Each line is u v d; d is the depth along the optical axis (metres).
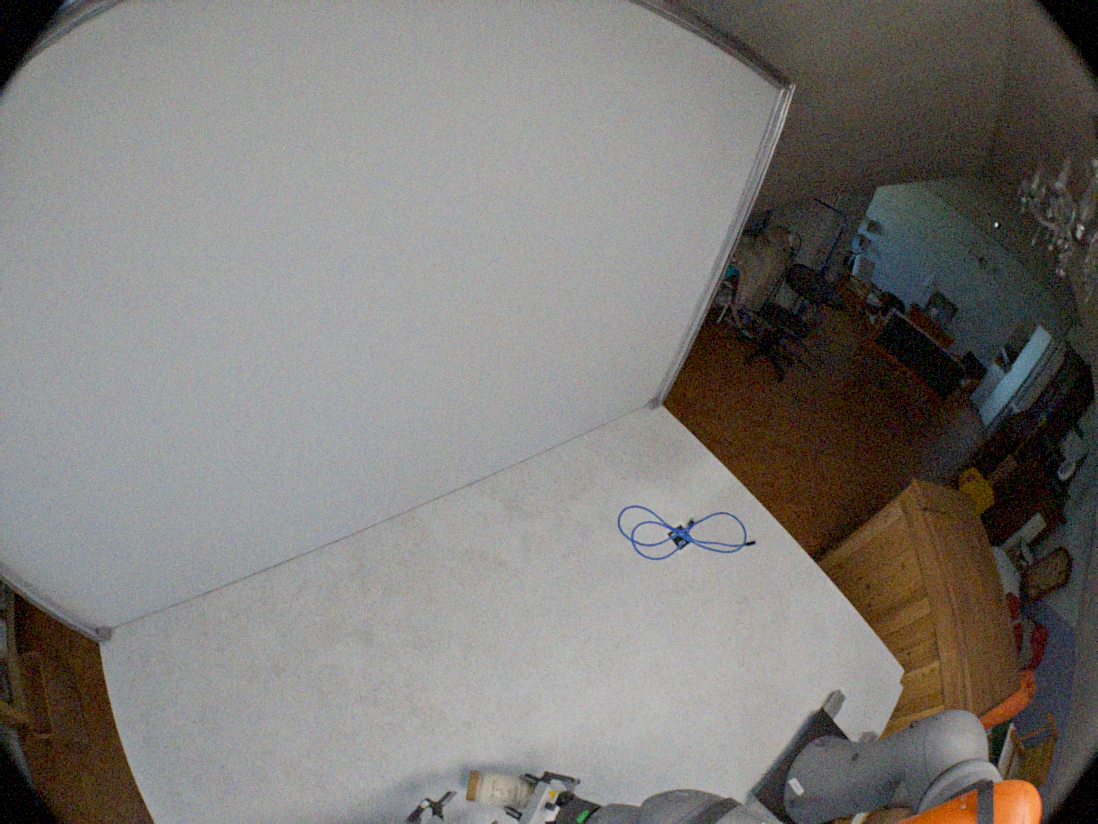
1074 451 1.267
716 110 0.560
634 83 0.448
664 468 1.131
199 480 0.464
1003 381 3.535
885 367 3.844
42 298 0.147
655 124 0.528
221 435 0.453
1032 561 1.268
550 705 0.647
